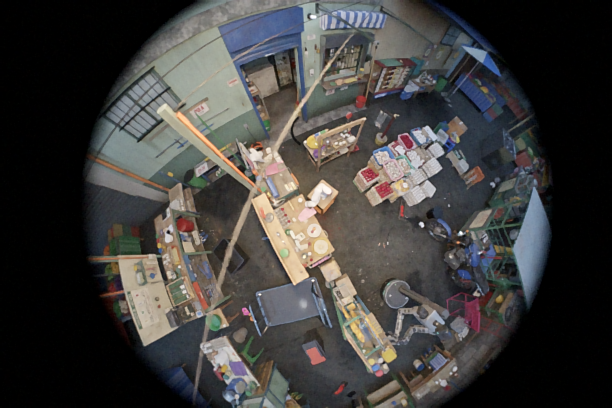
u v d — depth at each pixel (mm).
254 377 1361
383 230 2610
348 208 2713
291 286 2092
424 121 3383
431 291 2281
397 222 2648
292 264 1196
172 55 842
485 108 3432
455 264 2015
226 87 1635
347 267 2443
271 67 2754
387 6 1206
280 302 2021
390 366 1880
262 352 1985
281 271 2416
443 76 3390
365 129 3205
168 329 1087
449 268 2386
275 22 1037
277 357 1967
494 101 3152
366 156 3006
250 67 2761
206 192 2780
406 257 2474
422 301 1480
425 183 2569
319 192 1572
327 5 1093
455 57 2763
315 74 2197
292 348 2032
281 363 1932
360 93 3196
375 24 1416
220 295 2067
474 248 1601
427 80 3312
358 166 2939
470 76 3303
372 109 3404
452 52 2519
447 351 1632
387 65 2252
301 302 2028
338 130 1861
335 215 2678
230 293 2277
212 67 1269
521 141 2619
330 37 1492
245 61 1392
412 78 3310
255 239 2552
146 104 1037
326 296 2311
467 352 1474
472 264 1632
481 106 3541
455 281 2210
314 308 2004
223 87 1608
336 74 2508
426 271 2392
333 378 1844
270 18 971
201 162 2442
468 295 2012
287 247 1232
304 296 2054
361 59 2205
